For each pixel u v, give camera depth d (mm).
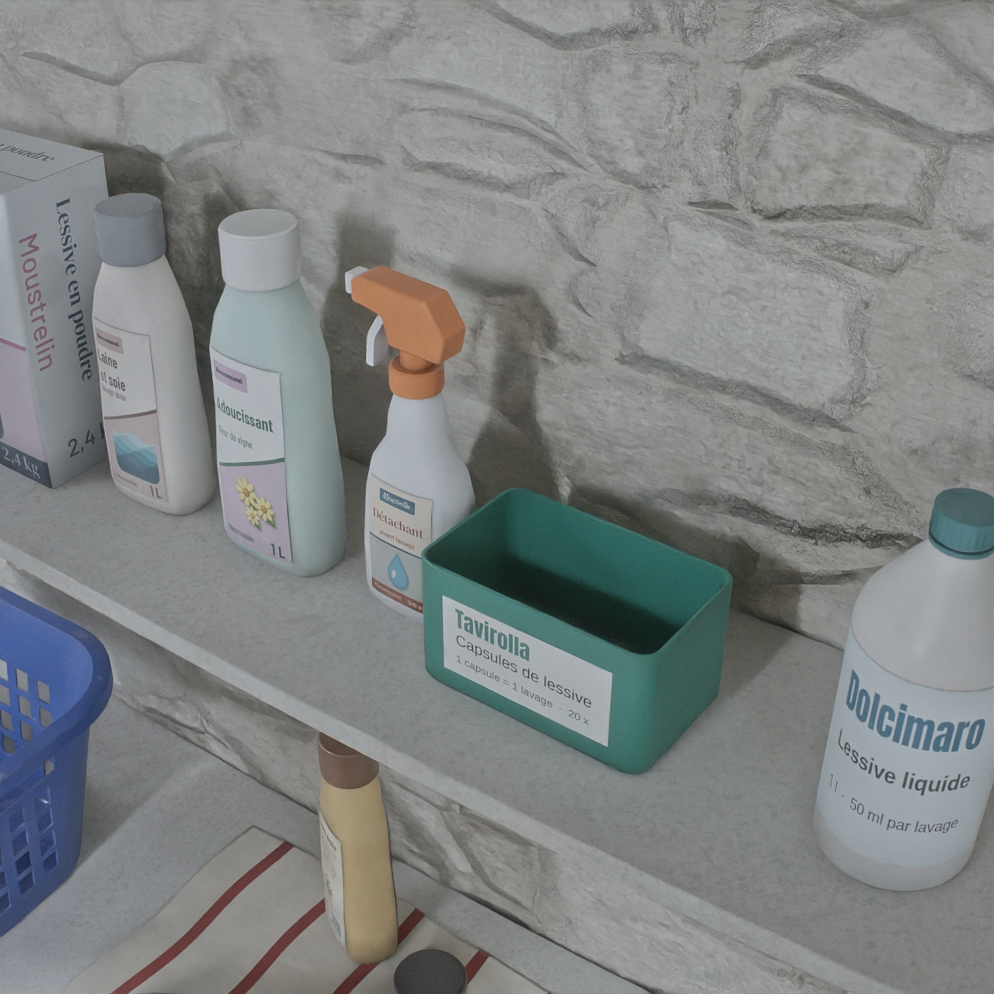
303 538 1022
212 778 1530
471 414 1090
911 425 868
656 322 950
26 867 1314
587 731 869
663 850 815
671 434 984
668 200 901
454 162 990
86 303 1117
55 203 1057
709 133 861
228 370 980
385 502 960
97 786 1513
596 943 1302
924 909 770
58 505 1130
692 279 917
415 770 886
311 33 1014
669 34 846
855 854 779
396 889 1395
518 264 998
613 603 962
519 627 867
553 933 1335
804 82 808
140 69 1140
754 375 922
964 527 682
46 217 1054
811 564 962
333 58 1013
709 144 865
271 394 965
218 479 1166
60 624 1379
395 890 1394
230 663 962
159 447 1078
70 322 1109
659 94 870
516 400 1056
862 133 801
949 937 751
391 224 1052
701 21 830
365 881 1246
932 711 705
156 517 1116
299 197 1096
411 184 1023
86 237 1095
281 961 1312
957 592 694
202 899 1377
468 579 880
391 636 989
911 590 707
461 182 995
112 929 1340
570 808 845
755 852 812
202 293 1218
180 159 1159
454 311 887
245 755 1525
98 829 1457
